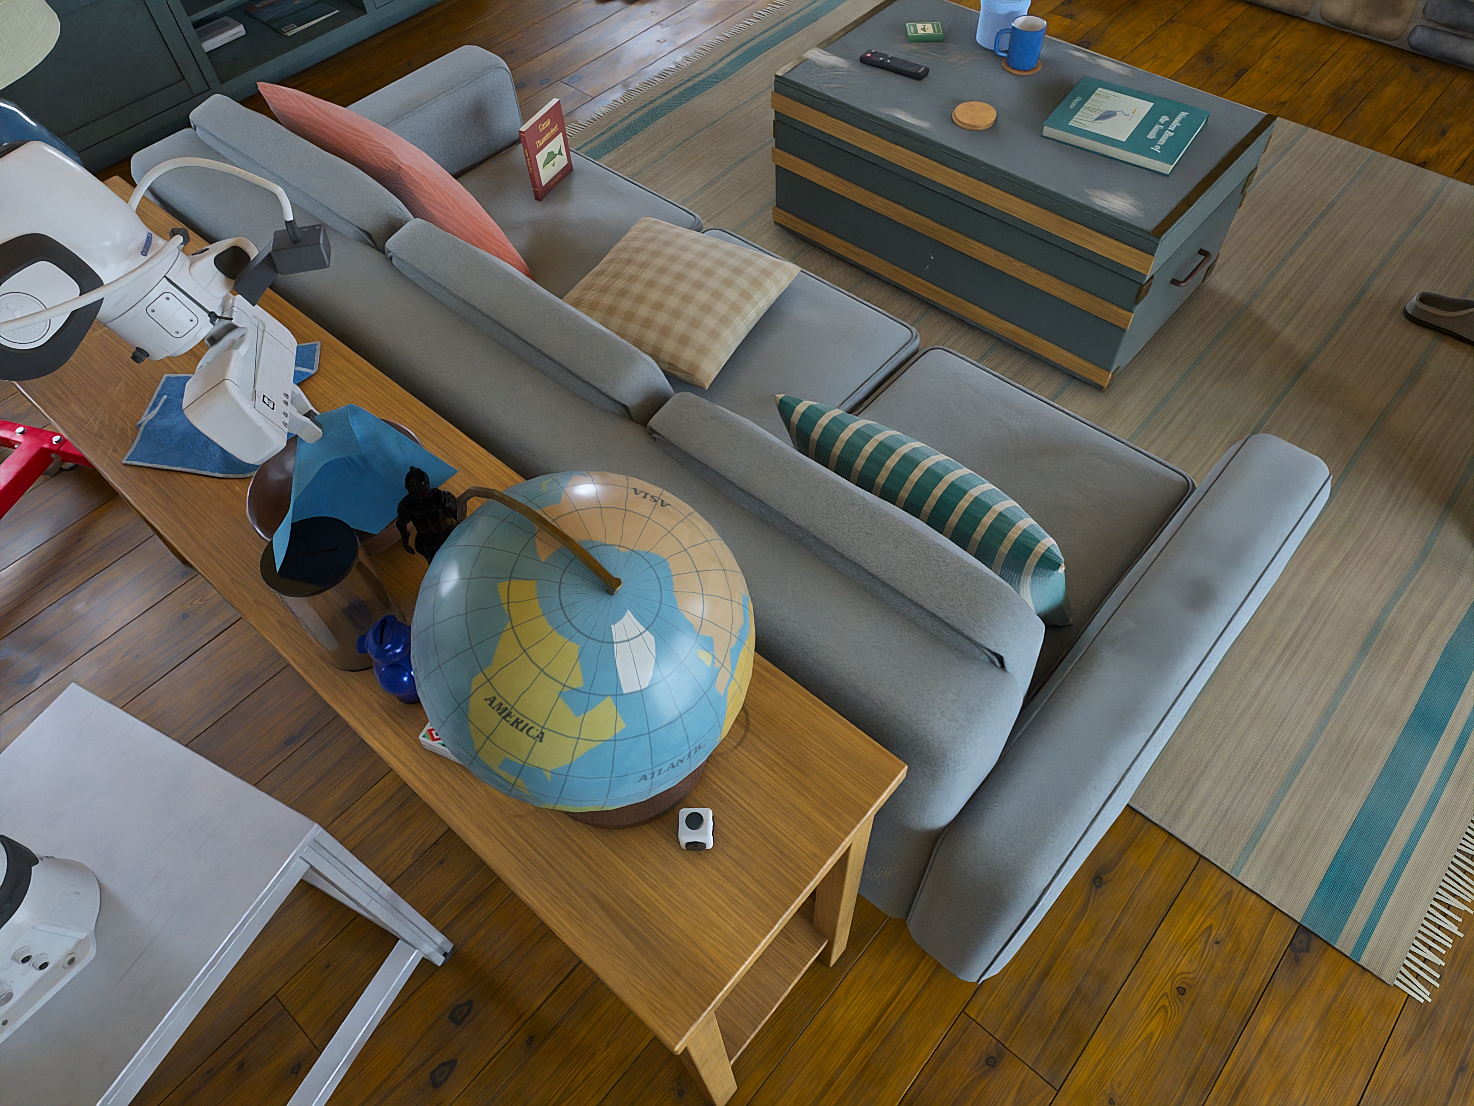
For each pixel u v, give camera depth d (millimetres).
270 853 1155
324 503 1063
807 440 1286
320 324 1525
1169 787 1794
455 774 1034
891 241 2502
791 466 1195
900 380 1839
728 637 786
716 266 1862
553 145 2151
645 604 735
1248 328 2484
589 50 3420
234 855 1155
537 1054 1579
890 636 1103
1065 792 1176
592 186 2209
